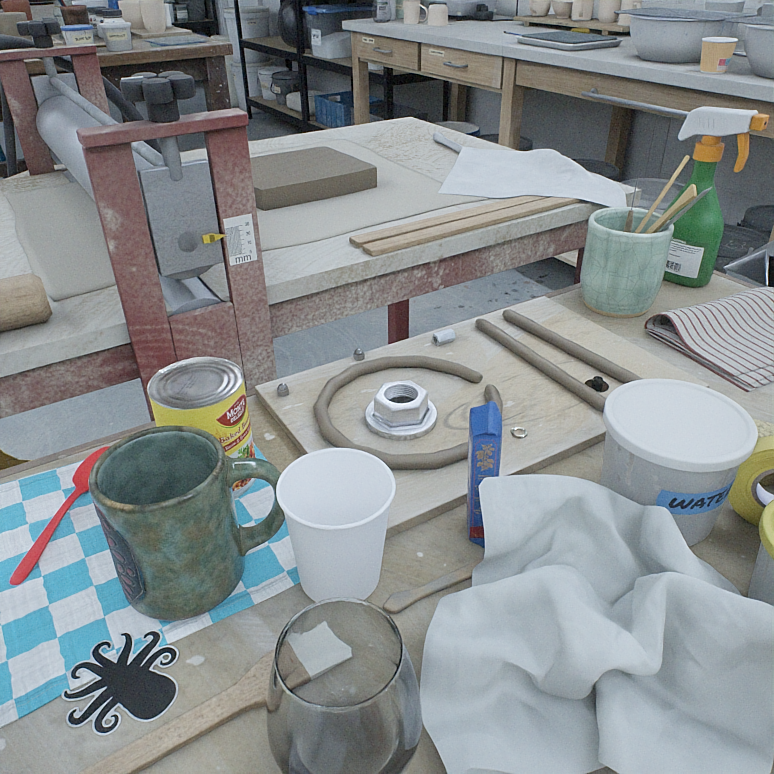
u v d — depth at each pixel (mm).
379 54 3162
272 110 5033
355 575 466
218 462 449
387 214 943
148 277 669
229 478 458
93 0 3063
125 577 457
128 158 609
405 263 848
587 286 851
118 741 408
